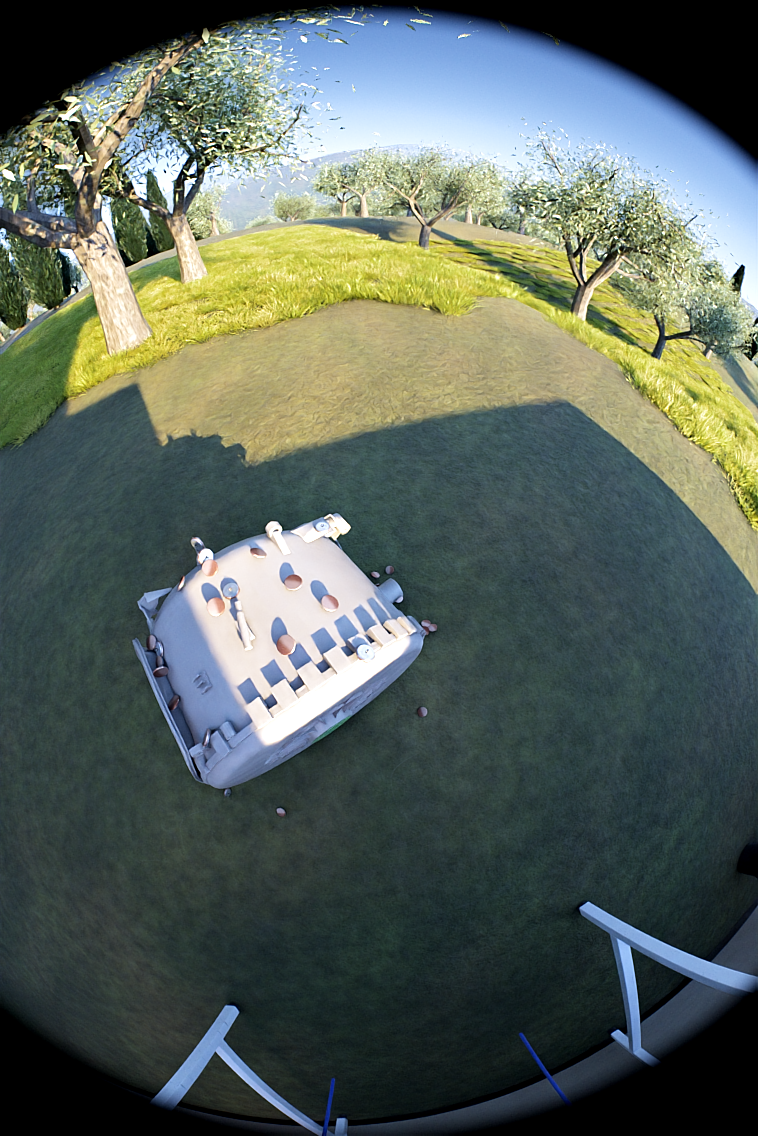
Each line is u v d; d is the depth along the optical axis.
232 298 2.382
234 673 0.425
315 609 0.486
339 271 2.537
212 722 0.415
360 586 0.580
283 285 2.354
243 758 0.396
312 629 0.463
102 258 1.272
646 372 1.846
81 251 1.114
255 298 2.329
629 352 2.179
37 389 2.089
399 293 2.145
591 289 3.987
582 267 3.876
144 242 11.075
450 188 5.577
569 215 2.416
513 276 7.661
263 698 0.406
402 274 2.585
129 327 1.866
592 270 8.172
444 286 2.286
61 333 3.136
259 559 0.522
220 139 1.003
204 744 0.387
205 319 2.189
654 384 1.792
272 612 0.468
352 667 0.440
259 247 4.383
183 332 1.936
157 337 2.081
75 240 0.992
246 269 3.062
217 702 0.418
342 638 0.466
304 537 0.599
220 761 0.404
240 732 0.389
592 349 2.089
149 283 3.914
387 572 1.069
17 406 1.923
